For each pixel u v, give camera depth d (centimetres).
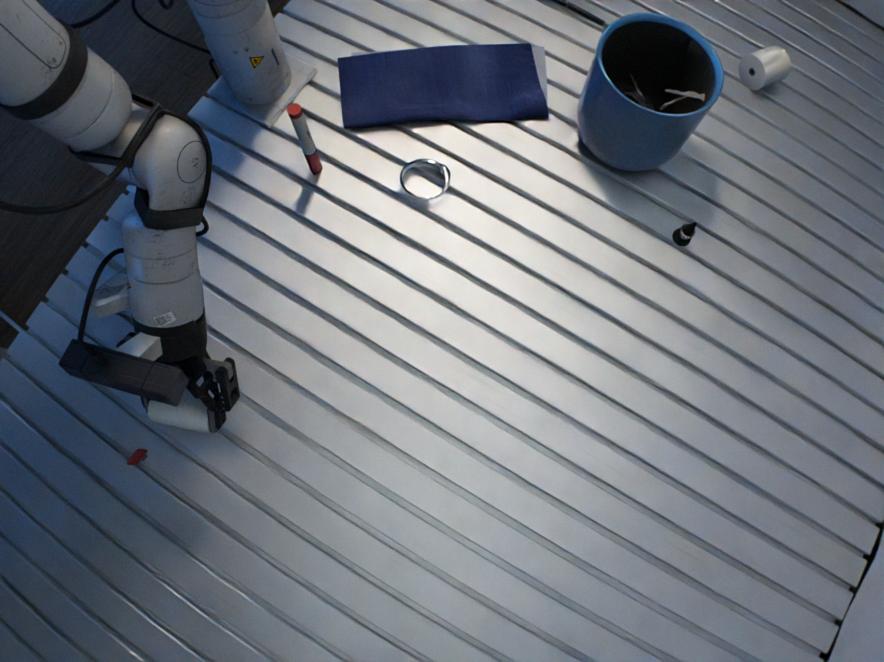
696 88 67.9
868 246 74.5
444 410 67.8
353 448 66.5
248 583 62.4
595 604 62.5
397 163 77.3
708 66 64.1
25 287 144.9
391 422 67.4
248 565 62.9
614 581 64.2
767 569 63.4
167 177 44.0
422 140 78.0
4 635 59.5
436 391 68.4
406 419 67.5
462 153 76.5
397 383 68.5
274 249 72.6
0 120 158.9
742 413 68.2
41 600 60.9
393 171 75.7
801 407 68.5
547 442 67.1
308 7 82.9
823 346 70.6
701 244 73.8
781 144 78.3
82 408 67.0
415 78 79.2
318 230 74.6
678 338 70.5
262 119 76.3
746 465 66.6
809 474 66.3
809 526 64.7
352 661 61.6
